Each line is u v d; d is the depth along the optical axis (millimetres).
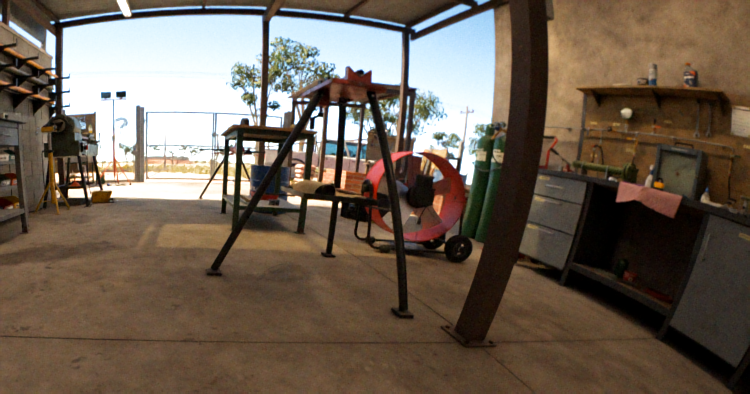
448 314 1201
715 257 578
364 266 1753
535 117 614
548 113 1847
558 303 1379
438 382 797
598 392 676
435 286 1507
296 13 3340
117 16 3429
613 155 1341
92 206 3693
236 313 1175
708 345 635
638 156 1130
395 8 2862
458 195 1898
